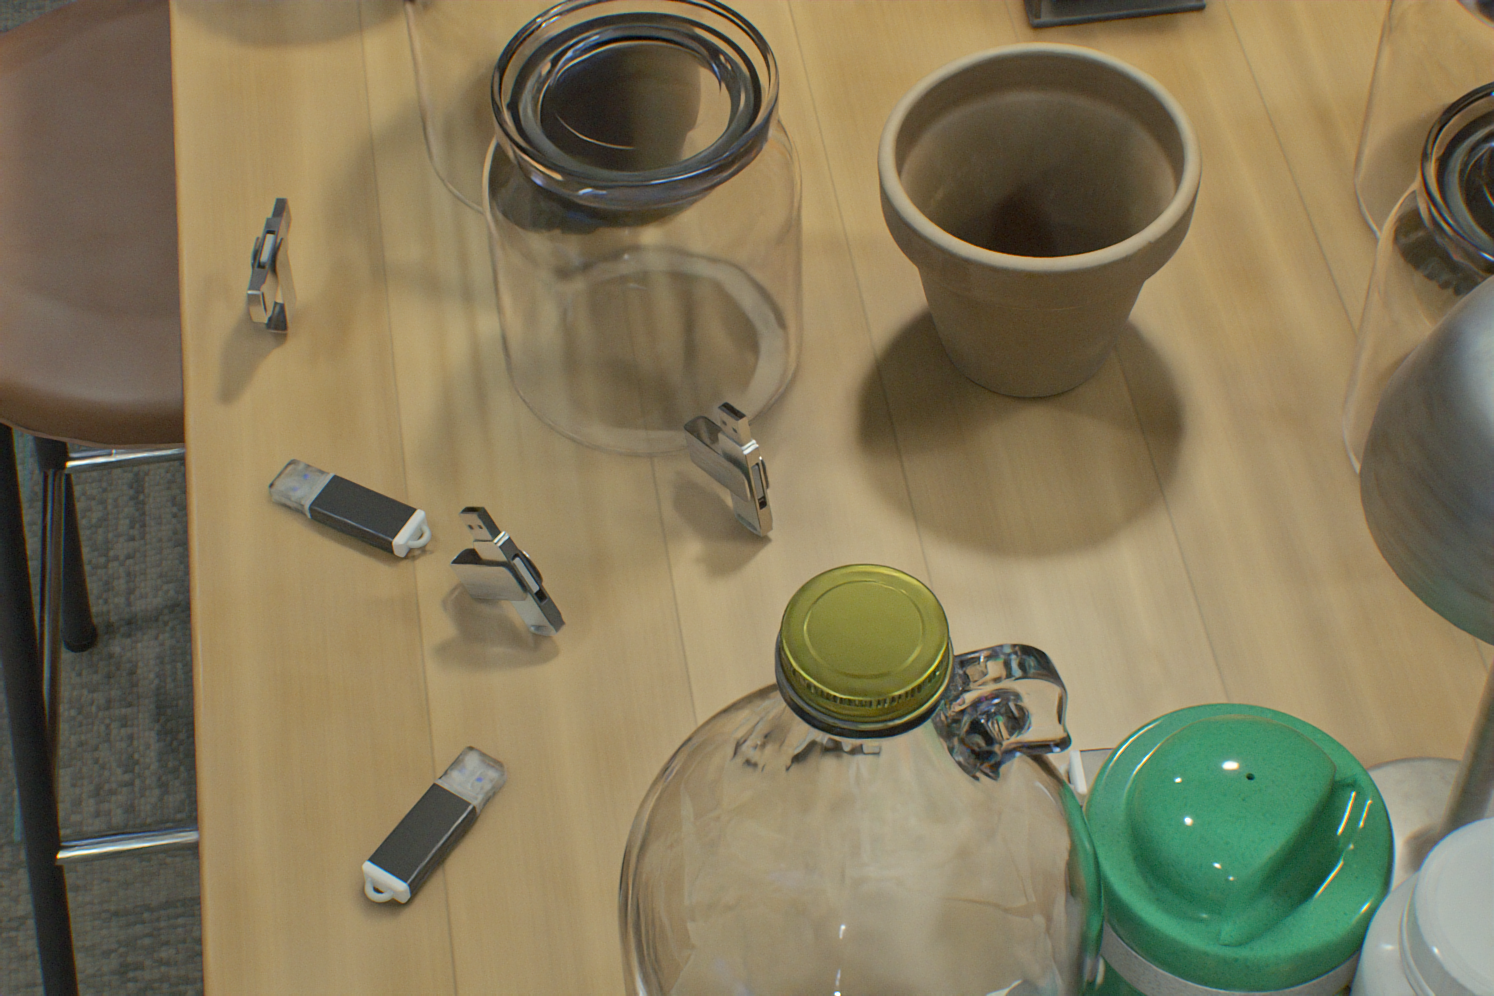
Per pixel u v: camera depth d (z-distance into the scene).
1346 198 1.105
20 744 1.645
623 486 1.022
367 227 1.108
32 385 1.427
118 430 1.428
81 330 1.435
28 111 1.535
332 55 1.172
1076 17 1.170
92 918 1.977
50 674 1.806
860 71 1.158
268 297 1.038
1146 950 0.762
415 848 0.917
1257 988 0.757
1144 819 0.763
